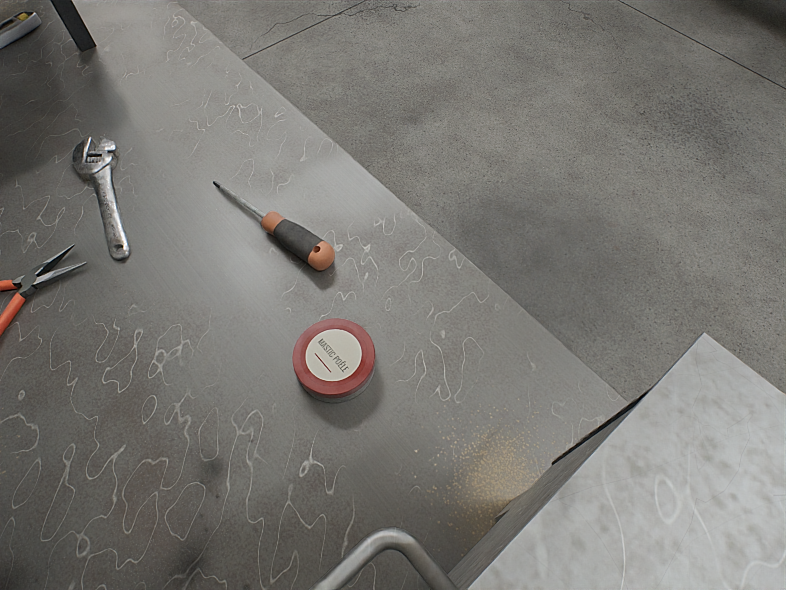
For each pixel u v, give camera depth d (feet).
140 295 1.844
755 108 5.868
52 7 2.771
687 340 4.351
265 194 2.091
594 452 0.530
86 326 1.779
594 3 6.942
